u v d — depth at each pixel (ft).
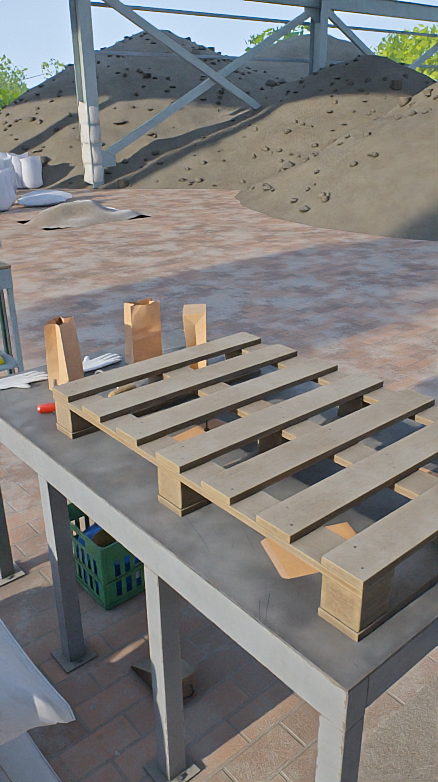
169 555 4.985
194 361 7.388
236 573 4.713
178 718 5.985
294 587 4.571
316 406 6.167
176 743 6.080
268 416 5.981
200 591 4.767
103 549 7.956
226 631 4.635
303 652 4.029
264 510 4.604
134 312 8.144
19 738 6.220
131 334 8.367
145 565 5.353
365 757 6.429
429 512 4.558
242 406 6.341
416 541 4.259
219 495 4.838
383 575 4.059
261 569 4.751
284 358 7.457
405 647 4.107
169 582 5.104
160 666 5.654
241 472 5.078
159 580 5.267
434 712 6.894
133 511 5.445
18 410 7.275
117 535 5.612
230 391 6.509
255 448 6.417
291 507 4.632
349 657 3.989
